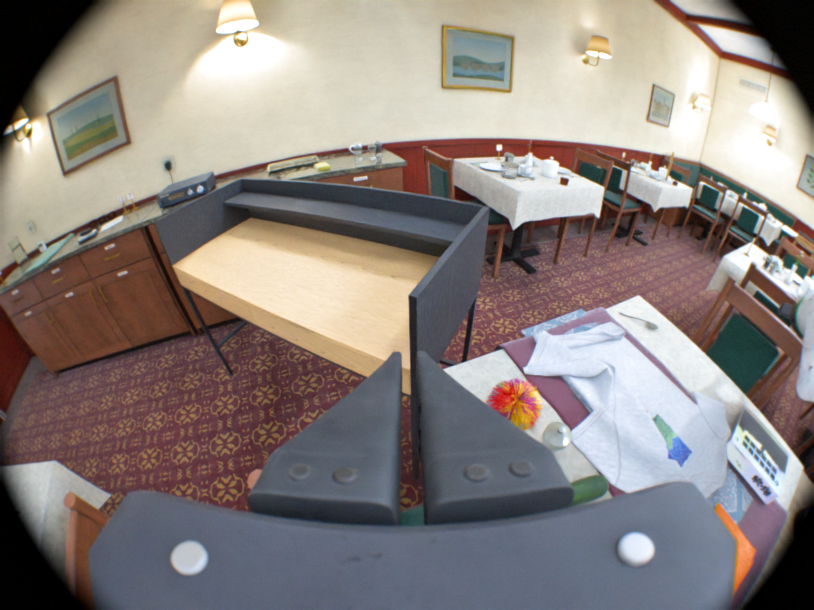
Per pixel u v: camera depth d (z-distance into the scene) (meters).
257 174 1.644
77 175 1.178
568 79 2.073
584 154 2.227
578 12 1.659
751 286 1.055
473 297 1.042
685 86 2.434
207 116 1.433
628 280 2.296
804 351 0.315
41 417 1.136
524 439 0.062
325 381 1.588
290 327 0.855
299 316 0.846
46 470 0.374
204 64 1.225
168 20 0.938
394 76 1.716
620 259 2.564
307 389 1.546
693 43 2.023
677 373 0.644
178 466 1.140
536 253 2.547
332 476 0.052
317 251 1.127
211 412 1.399
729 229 2.367
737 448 0.403
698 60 2.207
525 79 1.986
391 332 0.796
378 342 0.769
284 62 1.423
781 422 1.072
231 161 1.672
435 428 0.070
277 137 1.705
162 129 1.341
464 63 1.779
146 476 1.062
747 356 0.704
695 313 1.954
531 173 1.927
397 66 1.677
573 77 2.070
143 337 1.623
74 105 0.912
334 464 0.056
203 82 1.292
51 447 1.006
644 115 2.553
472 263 0.887
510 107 2.113
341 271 1.017
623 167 2.171
